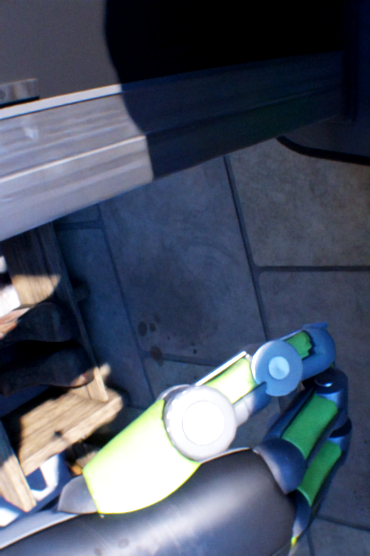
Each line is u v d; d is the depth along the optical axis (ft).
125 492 0.509
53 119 1.208
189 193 4.161
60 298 5.254
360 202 3.326
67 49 1.186
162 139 1.495
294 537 0.653
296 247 3.737
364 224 3.361
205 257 4.288
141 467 0.520
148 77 1.397
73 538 0.480
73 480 0.544
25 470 4.716
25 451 4.876
